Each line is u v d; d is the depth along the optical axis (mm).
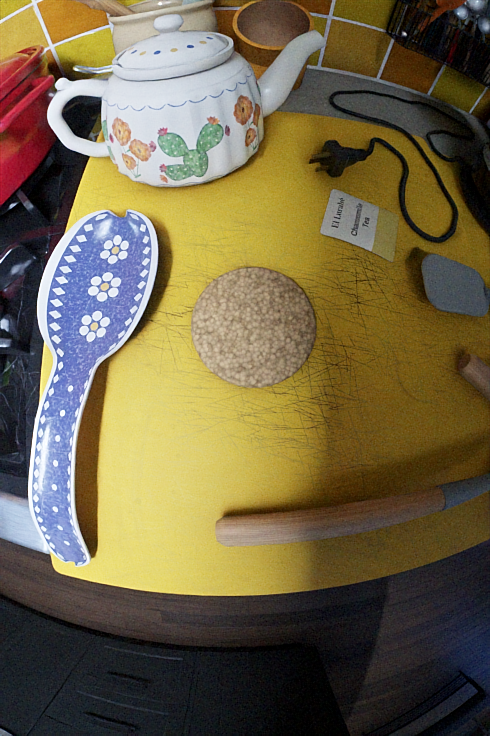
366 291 227
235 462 200
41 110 189
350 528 163
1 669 311
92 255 220
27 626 677
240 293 212
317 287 226
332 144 221
